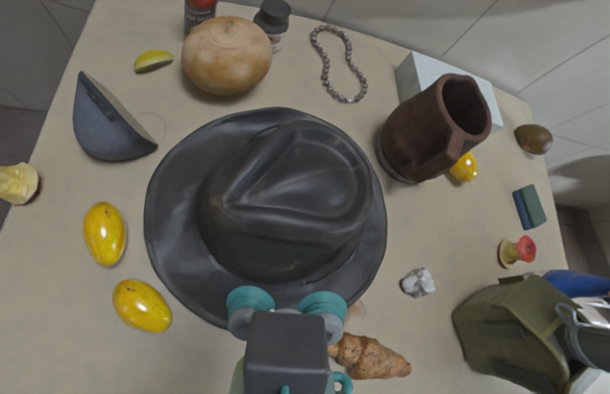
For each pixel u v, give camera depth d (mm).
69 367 315
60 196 367
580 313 359
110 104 345
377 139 534
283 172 333
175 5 514
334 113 534
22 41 647
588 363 317
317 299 202
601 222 1710
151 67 464
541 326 339
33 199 355
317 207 341
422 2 536
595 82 700
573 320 330
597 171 1216
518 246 505
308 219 316
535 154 656
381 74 599
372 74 591
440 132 393
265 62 432
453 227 541
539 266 592
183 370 354
